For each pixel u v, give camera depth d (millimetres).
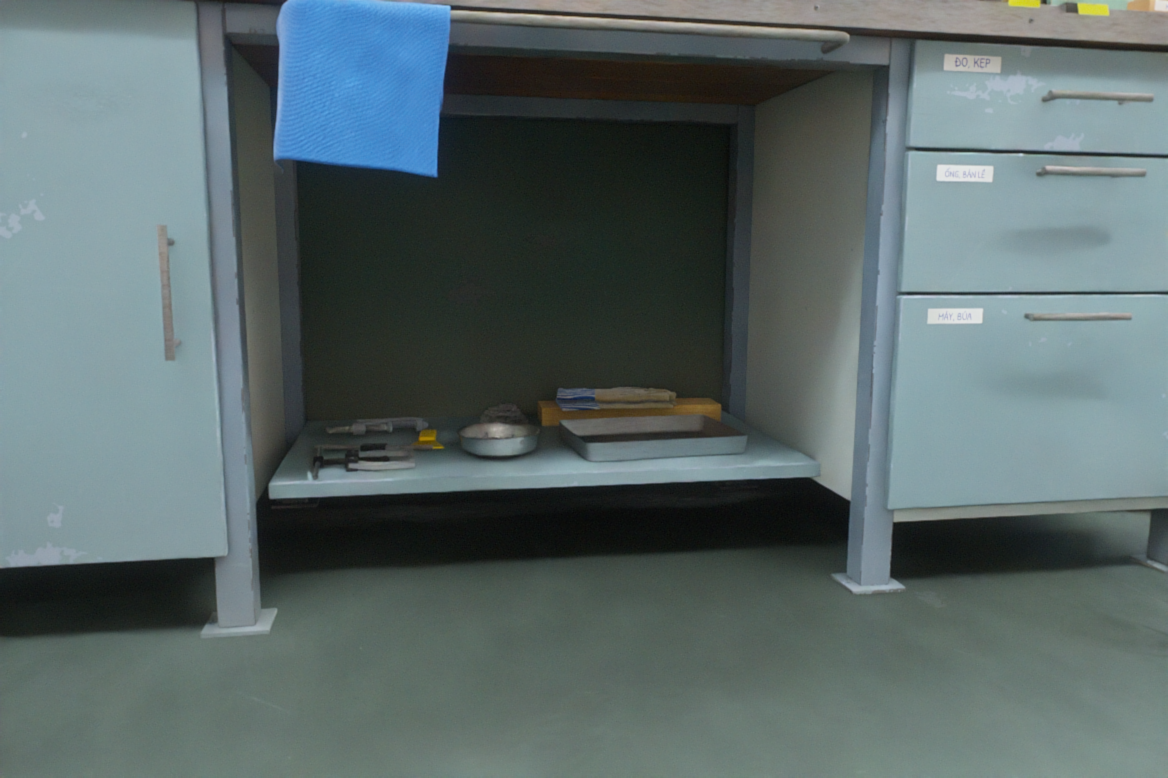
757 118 1935
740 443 1624
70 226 1142
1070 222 1394
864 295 1411
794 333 1770
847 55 1309
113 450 1192
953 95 1328
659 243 2050
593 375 2069
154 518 1215
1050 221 1388
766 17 1239
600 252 2028
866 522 1430
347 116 1112
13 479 1176
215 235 1191
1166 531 1549
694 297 2084
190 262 1174
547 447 1680
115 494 1201
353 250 1931
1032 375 1423
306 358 1948
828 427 1632
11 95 1108
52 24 1104
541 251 2004
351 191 1912
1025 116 1354
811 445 1705
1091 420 1455
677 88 1754
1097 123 1377
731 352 2021
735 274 1994
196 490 1219
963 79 1327
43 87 1113
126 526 1210
